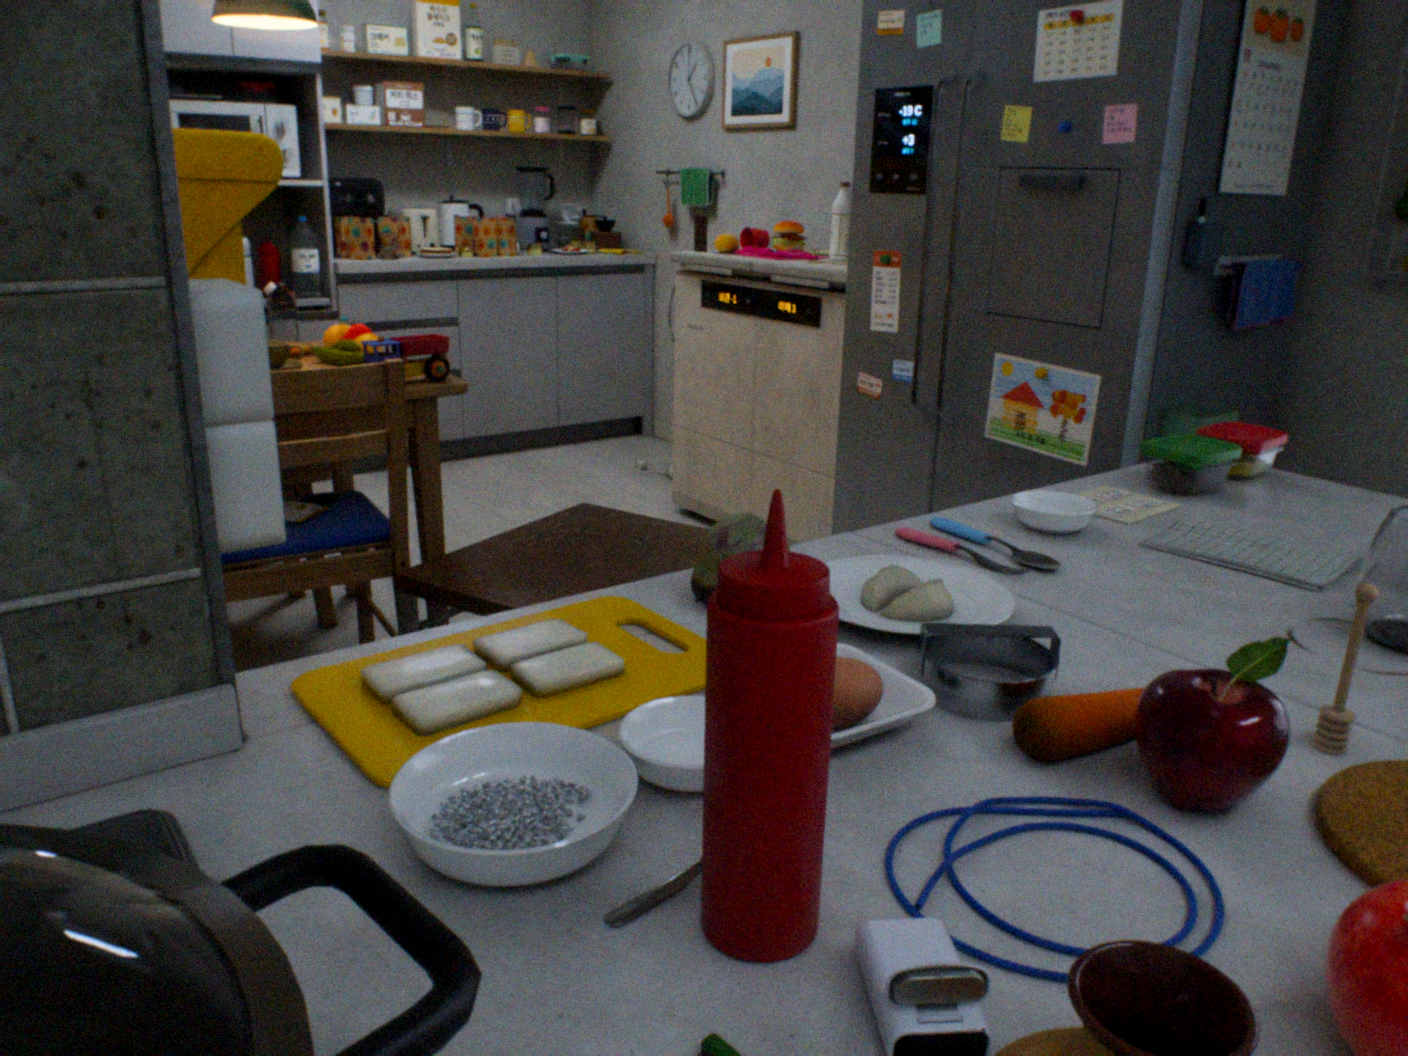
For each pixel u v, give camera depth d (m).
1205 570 0.980
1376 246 2.550
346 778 0.606
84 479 0.555
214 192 3.010
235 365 0.598
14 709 0.563
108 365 0.548
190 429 0.580
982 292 2.598
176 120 3.717
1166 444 1.239
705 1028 0.433
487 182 4.995
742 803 0.448
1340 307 2.640
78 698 0.581
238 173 3.030
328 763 0.621
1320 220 2.642
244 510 0.622
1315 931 0.498
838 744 0.633
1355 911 0.418
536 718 0.666
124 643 0.588
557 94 5.089
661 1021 0.436
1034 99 2.391
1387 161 2.498
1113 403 2.362
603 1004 0.445
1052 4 2.314
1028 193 2.443
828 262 3.337
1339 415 2.685
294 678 0.724
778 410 3.440
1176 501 1.198
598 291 4.842
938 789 0.612
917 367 2.731
